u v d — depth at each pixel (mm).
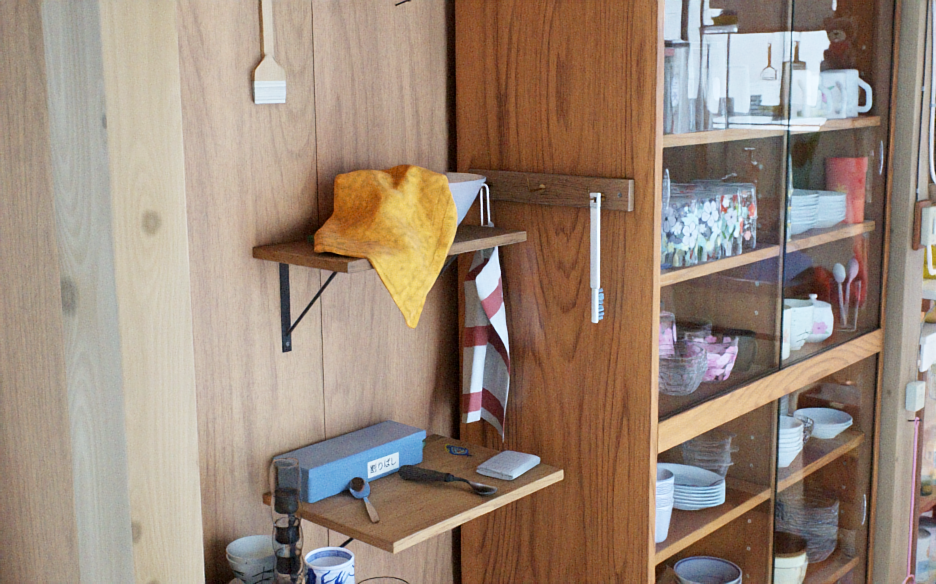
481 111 1981
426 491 1816
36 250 1216
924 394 2565
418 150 2002
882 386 2541
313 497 1769
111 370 1066
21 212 1228
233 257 1728
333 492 1799
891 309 2505
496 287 1948
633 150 1782
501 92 1945
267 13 1719
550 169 1896
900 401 2526
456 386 2141
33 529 1305
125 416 1062
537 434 1989
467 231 1899
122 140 1030
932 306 2658
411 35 1960
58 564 1274
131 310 1055
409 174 1746
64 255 1097
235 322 1743
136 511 1081
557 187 1872
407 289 1673
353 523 1691
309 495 1766
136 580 1089
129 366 1059
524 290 1967
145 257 1060
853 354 2394
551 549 2001
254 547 1759
